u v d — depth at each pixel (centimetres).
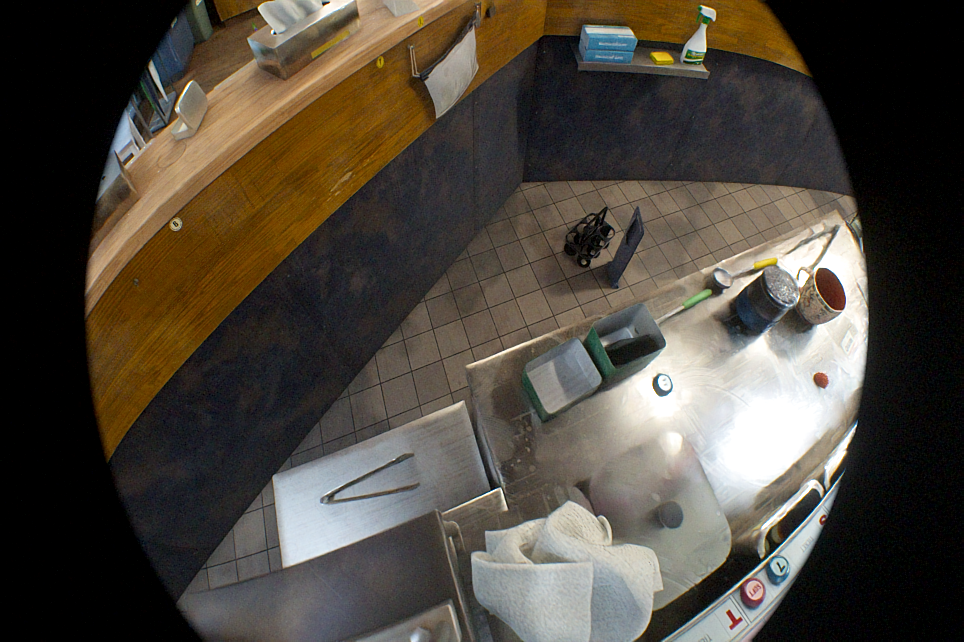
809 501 46.2
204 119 68.4
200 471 101.7
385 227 125.3
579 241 192.1
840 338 66.4
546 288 178.9
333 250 109.2
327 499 69.9
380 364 161.4
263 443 123.9
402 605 25.1
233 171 68.2
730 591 38.6
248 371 102.0
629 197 206.8
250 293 90.0
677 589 34.7
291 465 141.6
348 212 106.7
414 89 100.0
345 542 67.7
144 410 75.6
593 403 61.8
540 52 151.1
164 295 66.8
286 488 72.0
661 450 41.3
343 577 25.9
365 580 25.8
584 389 62.8
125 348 62.9
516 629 29.8
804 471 54.9
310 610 24.7
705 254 188.4
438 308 174.2
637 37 142.4
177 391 82.7
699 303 70.6
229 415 103.0
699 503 38.4
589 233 186.8
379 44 81.0
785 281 60.9
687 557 36.0
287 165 78.5
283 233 86.9
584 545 31.9
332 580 25.7
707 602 47.3
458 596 25.4
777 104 166.4
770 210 204.5
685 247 190.4
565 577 30.5
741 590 37.9
